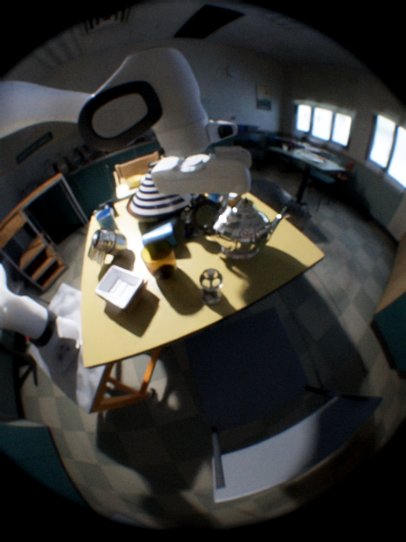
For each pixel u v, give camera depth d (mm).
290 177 2441
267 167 2822
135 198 508
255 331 538
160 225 546
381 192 1067
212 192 282
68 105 115
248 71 1256
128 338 308
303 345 806
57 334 338
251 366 459
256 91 1621
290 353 455
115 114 111
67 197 1534
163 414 668
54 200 1581
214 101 1734
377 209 1275
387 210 1070
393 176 715
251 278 366
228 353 503
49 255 1404
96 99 89
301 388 360
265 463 111
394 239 1072
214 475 114
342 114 931
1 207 1019
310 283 1080
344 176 1580
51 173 1477
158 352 761
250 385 416
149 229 540
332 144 1530
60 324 369
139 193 489
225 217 341
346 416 108
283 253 399
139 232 538
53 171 1476
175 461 437
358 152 1142
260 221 322
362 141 936
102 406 322
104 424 593
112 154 1492
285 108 1910
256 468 105
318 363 697
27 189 1426
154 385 795
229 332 552
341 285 997
